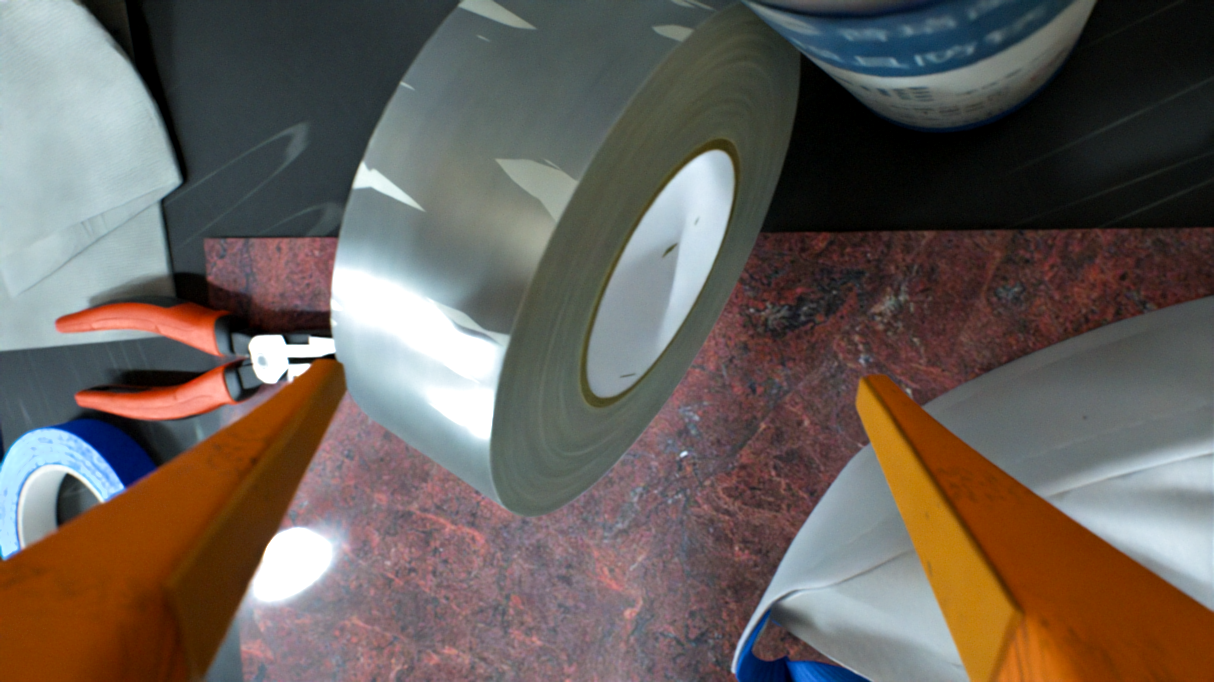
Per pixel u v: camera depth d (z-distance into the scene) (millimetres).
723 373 266
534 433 174
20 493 413
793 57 202
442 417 161
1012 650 89
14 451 409
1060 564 93
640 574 290
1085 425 165
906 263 238
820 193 247
